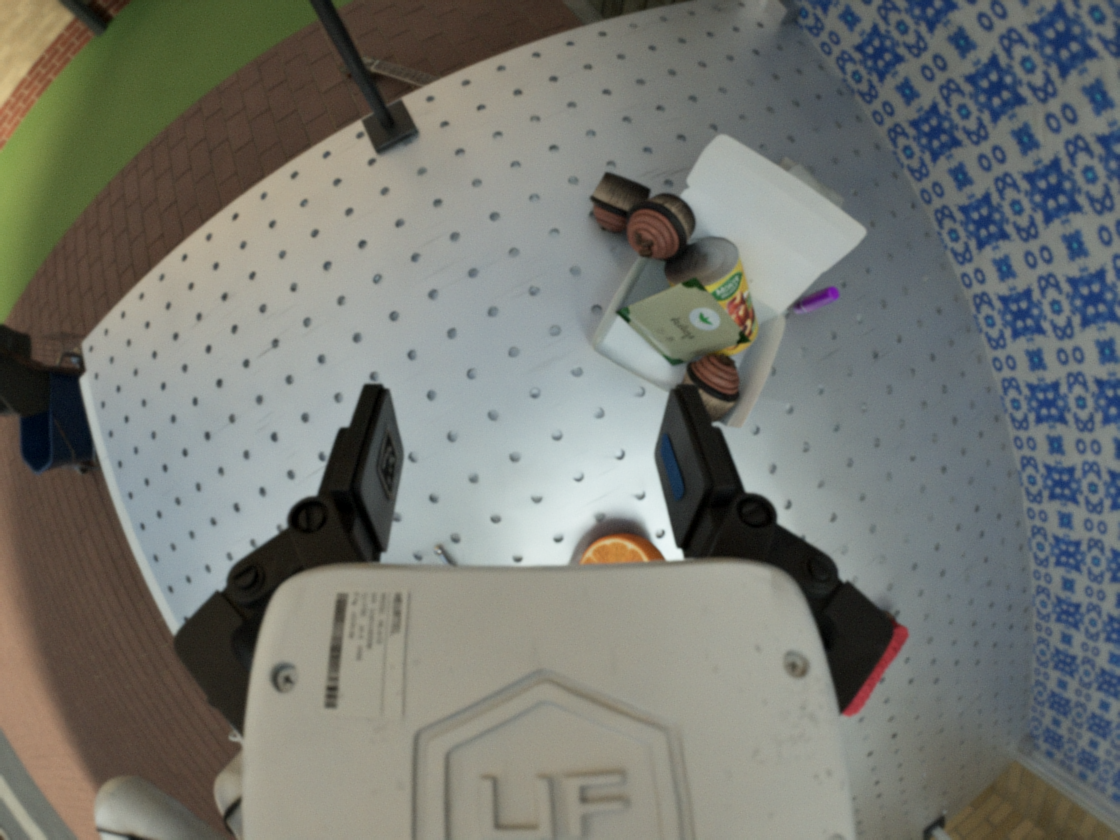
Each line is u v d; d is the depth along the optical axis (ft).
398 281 1.760
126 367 1.721
